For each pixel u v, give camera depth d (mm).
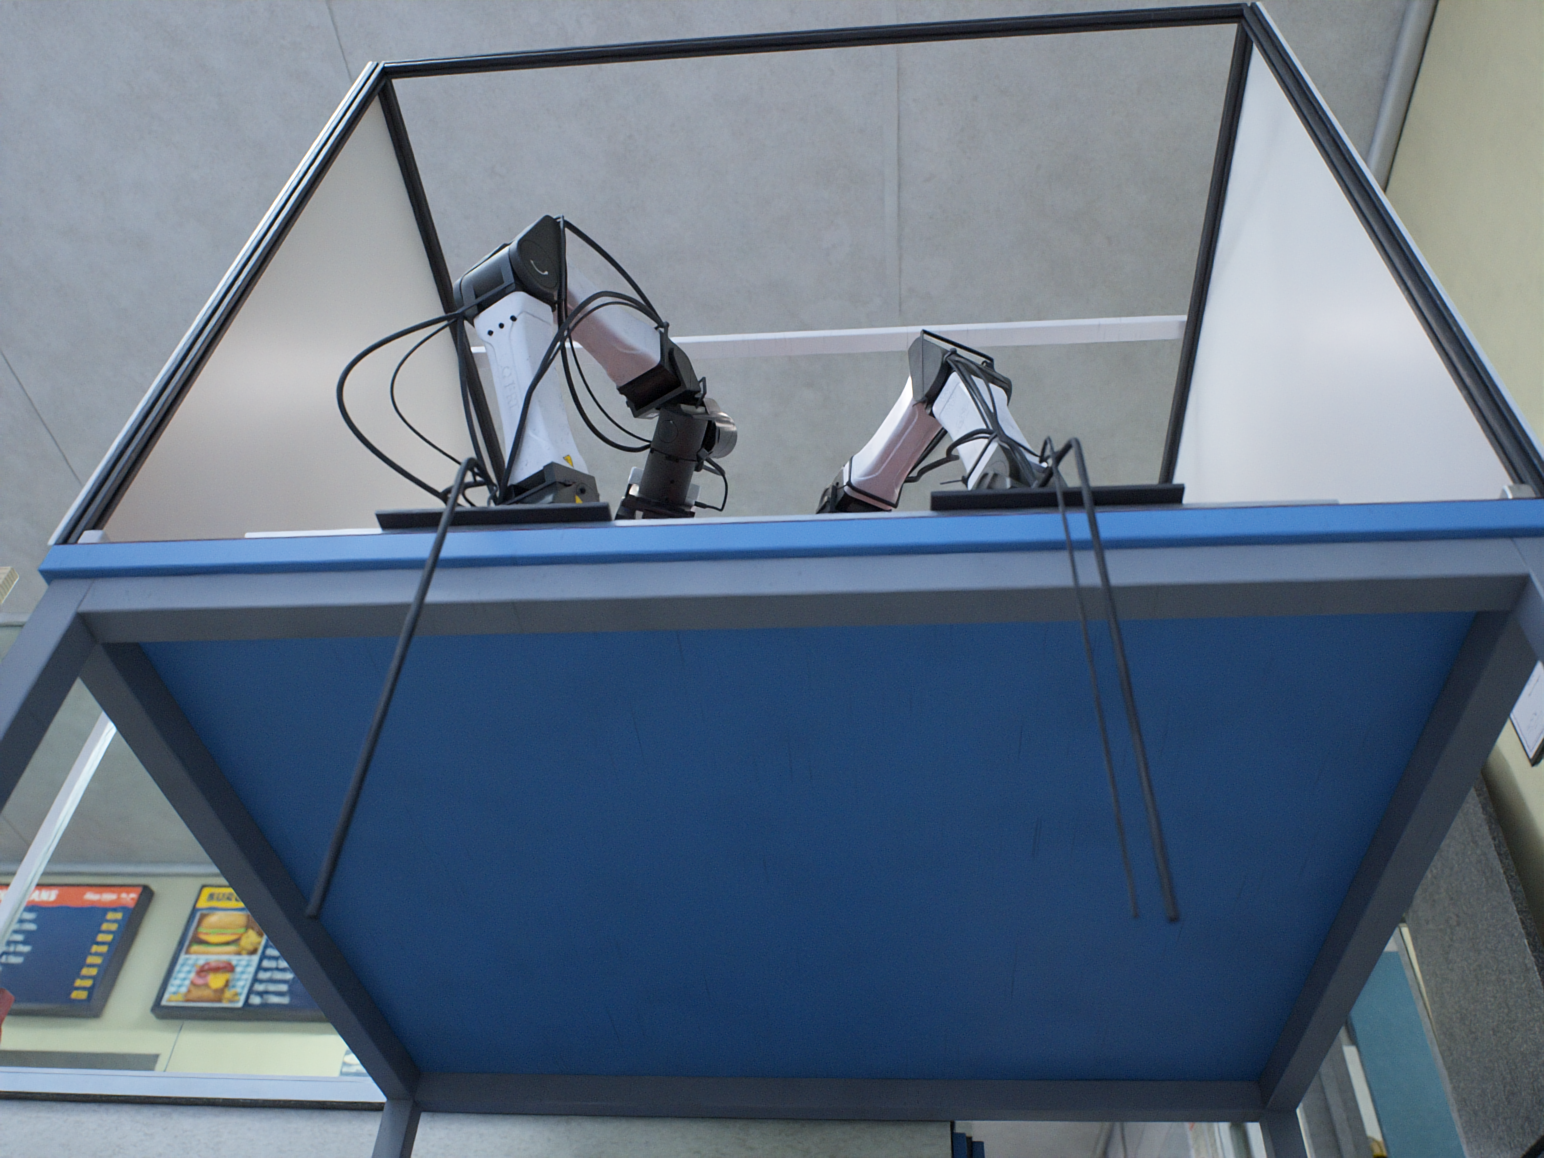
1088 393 3230
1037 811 1183
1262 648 1007
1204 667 1027
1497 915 2163
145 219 3003
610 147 2816
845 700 1080
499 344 1215
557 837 1257
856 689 1069
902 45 2620
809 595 934
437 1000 1531
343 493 1612
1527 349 2166
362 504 1671
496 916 1376
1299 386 1507
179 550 1016
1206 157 2759
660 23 2613
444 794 1213
